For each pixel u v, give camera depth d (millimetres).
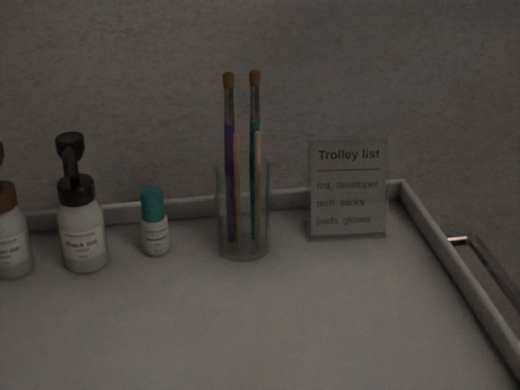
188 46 691
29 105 688
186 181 764
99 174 740
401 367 515
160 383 499
